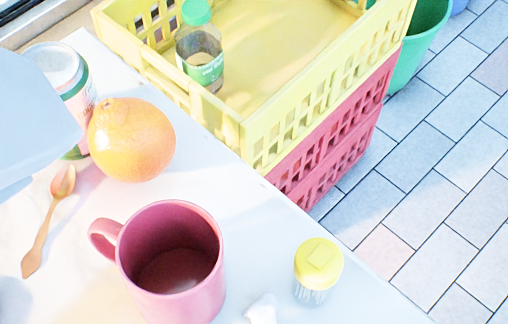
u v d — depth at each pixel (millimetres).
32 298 545
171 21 1201
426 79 1623
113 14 973
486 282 1336
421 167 1483
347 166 1444
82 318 536
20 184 401
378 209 1423
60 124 370
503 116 1564
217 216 589
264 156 970
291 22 1187
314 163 1215
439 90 1605
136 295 466
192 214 500
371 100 1261
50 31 1071
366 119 1307
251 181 609
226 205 595
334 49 911
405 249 1373
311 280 481
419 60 1508
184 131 639
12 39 1032
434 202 1435
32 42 1058
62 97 529
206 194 601
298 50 1151
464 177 1470
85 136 582
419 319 540
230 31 1173
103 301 544
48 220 578
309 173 1215
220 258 463
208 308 501
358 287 555
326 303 547
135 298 480
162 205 491
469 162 1492
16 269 559
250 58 1139
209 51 1080
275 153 1012
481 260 1362
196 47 1076
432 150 1509
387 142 1519
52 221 584
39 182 606
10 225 581
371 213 1418
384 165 1485
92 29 1075
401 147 1512
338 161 1353
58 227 581
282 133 968
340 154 1313
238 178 611
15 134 335
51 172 612
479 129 1543
